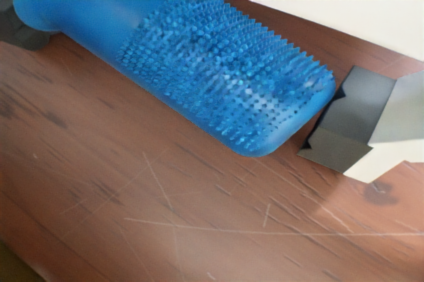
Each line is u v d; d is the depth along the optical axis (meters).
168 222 0.086
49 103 0.095
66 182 0.090
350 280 0.081
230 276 0.083
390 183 0.084
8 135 0.094
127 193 0.089
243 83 0.063
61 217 0.089
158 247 0.085
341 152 0.068
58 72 0.096
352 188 0.085
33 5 0.074
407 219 0.082
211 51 0.064
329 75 0.068
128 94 0.093
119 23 0.067
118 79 0.094
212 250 0.084
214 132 0.070
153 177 0.089
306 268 0.082
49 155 0.092
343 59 0.091
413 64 0.089
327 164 0.074
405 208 0.083
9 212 0.090
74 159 0.091
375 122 0.065
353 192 0.084
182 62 0.065
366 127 0.064
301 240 0.083
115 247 0.086
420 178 0.084
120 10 0.066
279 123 0.063
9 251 0.113
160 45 0.064
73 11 0.069
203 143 0.089
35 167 0.092
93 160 0.091
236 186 0.087
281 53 0.066
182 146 0.090
